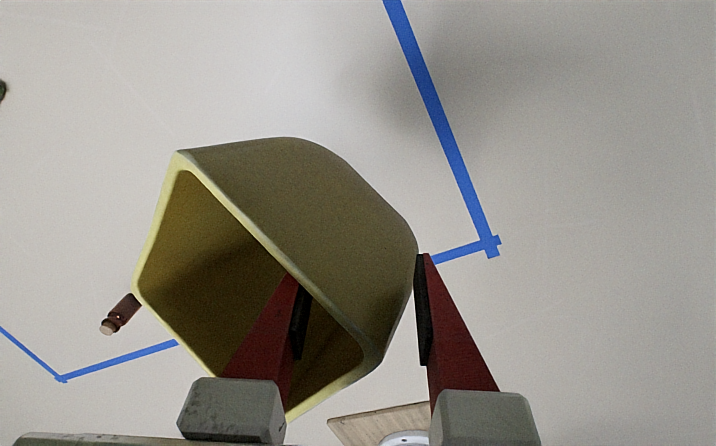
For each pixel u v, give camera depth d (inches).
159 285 6.59
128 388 23.44
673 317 15.34
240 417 3.09
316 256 4.53
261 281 7.64
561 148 12.52
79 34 12.73
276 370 3.52
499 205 13.86
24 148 15.37
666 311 15.24
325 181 5.72
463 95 12.08
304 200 5.10
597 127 12.04
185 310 6.60
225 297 7.09
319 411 21.97
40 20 12.66
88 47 12.91
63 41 12.92
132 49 12.74
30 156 15.53
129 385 23.25
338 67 12.16
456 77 11.84
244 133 13.75
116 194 15.93
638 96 11.43
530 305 16.00
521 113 12.13
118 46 12.76
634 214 13.34
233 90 13.00
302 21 11.61
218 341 6.58
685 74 10.98
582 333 16.40
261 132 13.64
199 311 6.71
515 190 13.48
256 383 3.32
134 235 16.97
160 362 21.60
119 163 15.13
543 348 17.14
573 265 14.73
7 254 18.71
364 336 4.15
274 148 5.45
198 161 4.36
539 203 13.61
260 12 11.64
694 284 14.44
